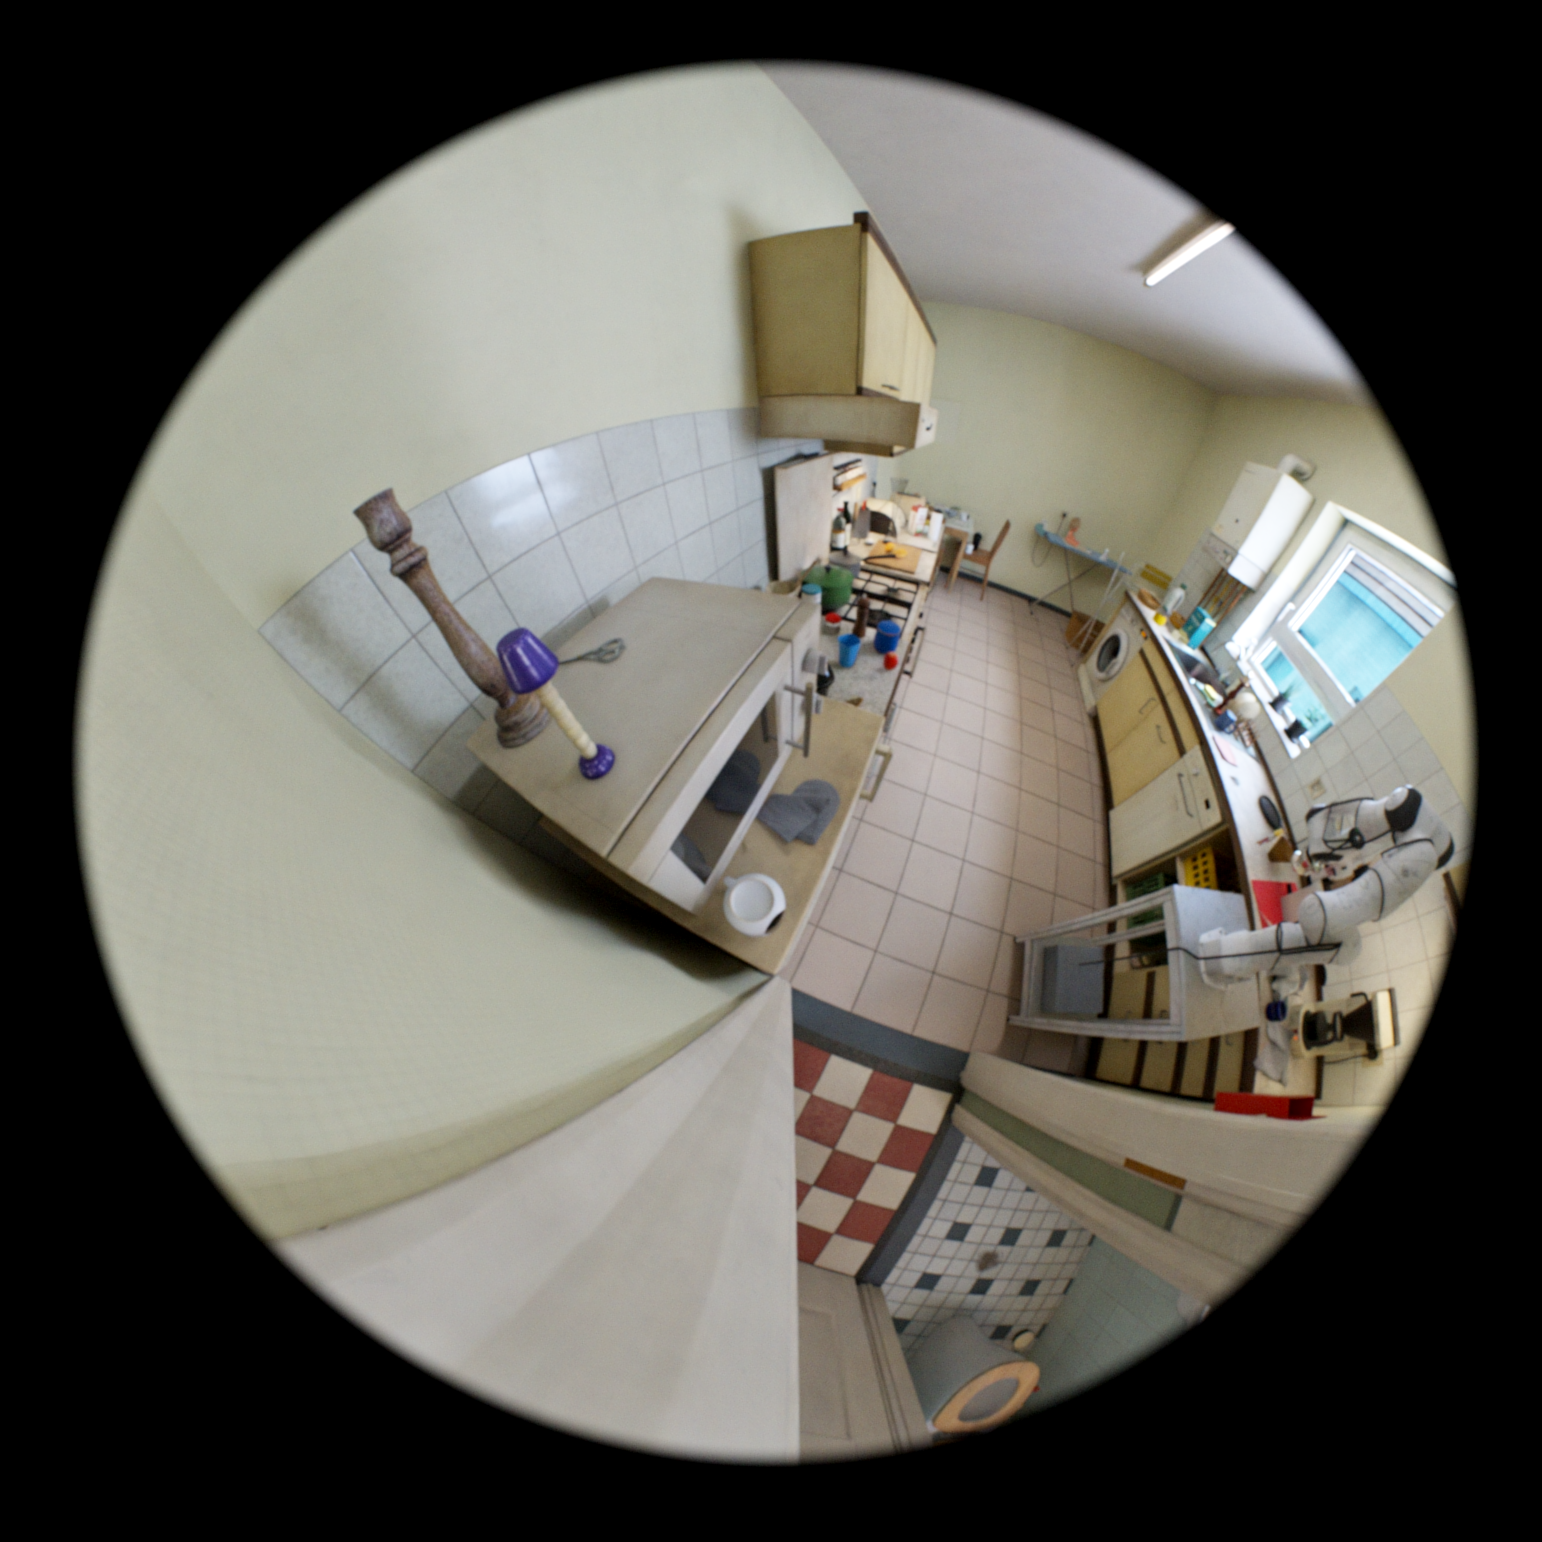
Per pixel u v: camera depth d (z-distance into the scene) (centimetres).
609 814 30.1
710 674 40.3
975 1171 72.1
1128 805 136.1
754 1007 38.7
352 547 18.4
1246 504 57.8
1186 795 94.3
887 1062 108.0
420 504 23.7
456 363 15.9
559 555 47.5
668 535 68.8
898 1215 65.1
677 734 35.2
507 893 27.0
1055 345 107.5
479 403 22.1
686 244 22.5
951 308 121.4
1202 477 99.9
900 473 270.2
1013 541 270.0
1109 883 137.9
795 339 50.5
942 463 245.2
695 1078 12.5
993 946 131.3
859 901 150.1
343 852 9.4
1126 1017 78.6
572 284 18.1
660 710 37.3
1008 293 78.0
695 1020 26.3
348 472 13.6
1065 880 144.0
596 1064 11.2
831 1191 75.6
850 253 27.6
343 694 23.6
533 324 19.4
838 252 27.9
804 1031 118.6
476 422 23.6
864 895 151.6
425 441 19.6
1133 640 160.4
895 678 104.9
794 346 52.2
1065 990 95.3
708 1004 34.9
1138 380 89.1
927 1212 63.9
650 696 38.7
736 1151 7.7
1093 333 80.0
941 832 166.8
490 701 46.5
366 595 22.6
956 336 141.0
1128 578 221.5
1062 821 163.5
